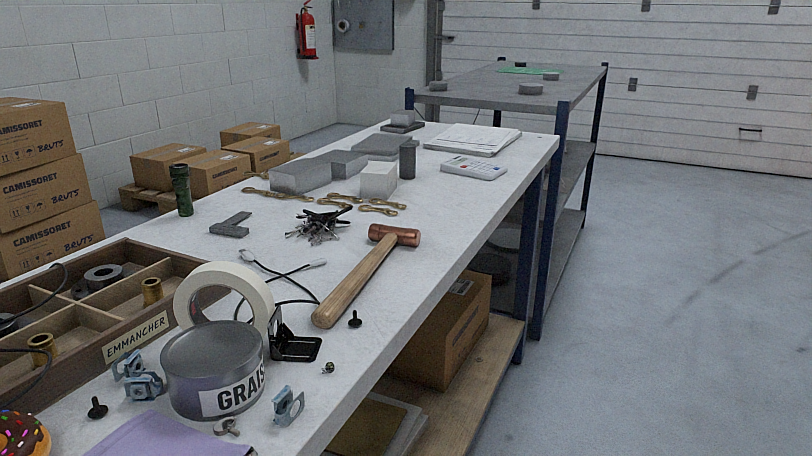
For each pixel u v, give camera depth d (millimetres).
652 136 4487
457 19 4806
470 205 1140
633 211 3480
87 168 3292
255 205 1128
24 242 2549
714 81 4165
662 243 3030
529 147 1583
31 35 2874
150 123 3652
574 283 2597
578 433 1703
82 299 703
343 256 912
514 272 2482
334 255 915
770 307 2411
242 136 3871
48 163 2574
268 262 889
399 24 5141
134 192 3320
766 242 3056
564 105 1794
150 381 581
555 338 2176
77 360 592
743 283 2612
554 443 1664
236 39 4252
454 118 5149
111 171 3445
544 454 1624
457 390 1586
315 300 768
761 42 3957
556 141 1676
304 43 4875
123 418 560
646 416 1776
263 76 4613
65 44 3044
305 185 1191
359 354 663
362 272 810
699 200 3681
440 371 1547
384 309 759
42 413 565
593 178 4107
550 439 1679
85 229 2812
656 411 1797
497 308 2194
